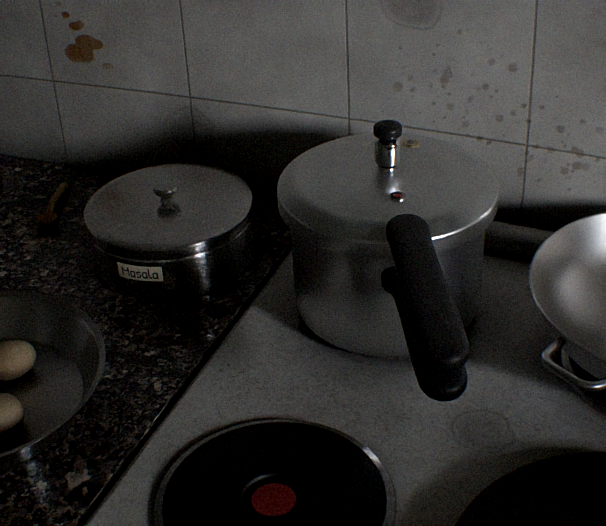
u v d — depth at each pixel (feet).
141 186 3.589
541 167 3.373
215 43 3.622
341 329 2.981
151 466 2.702
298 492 2.572
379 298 2.864
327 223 2.779
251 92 3.681
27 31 3.939
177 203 3.467
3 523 2.556
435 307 2.406
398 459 2.681
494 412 2.813
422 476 2.623
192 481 2.613
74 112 4.080
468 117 3.382
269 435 2.748
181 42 3.678
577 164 3.310
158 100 3.873
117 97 3.946
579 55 3.093
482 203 2.832
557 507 2.448
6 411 2.775
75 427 2.863
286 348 3.106
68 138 4.174
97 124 4.066
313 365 3.031
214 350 3.182
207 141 3.889
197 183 3.584
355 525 2.460
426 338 2.316
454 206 2.792
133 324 3.268
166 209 3.438
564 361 2.960
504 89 3.269
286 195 2.925
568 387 2.882
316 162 3.029
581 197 3.373
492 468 2.631
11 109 4.214
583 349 2.566
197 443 2.752
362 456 2.662
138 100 3.912
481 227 2.816
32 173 4.195
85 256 3.626
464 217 2.774
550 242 3.018
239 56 3.613
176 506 2.540
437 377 2.333
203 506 2.537
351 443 2.705
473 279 2.982
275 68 3.581
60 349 3.152
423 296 2.444
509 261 3.443
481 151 3.434
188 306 3.337
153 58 3.770
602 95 3.136
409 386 2.928
